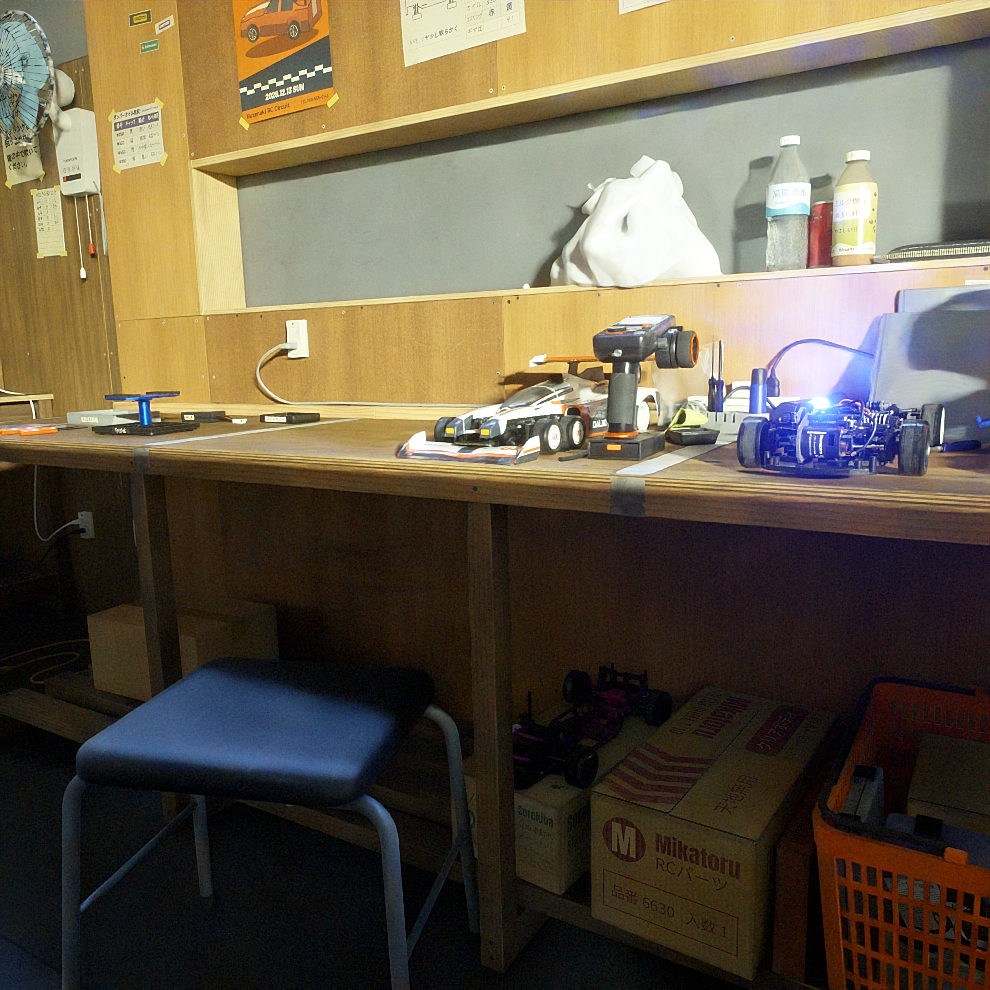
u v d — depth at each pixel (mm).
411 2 1775
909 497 859
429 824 1477
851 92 1501
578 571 1782
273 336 2137
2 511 3228
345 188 2123
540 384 1369
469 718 1998
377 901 1430
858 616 1499
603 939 1324
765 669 1603
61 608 3022
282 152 2046
